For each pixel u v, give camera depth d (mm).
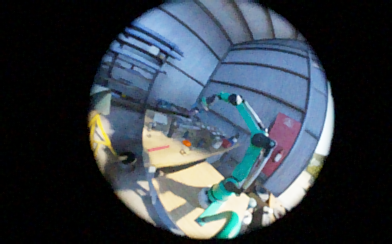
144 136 365
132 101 1281
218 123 2498
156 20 712
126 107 1425
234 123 2029
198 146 628
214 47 2540
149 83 1799
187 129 850
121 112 1126
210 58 2737
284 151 1033
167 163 321
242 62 2273
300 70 959
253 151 205
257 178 1220
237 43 2671
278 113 1398
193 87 2977
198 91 3221
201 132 990
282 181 910
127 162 520
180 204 163
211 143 826
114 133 635
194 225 85
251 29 1629
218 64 3034
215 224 104
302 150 843
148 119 550
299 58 899
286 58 1253
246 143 1769
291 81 1199
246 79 2177
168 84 2262
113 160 352
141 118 1558
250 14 917
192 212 145
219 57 2968
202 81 3102
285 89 1331
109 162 279
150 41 858
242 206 219
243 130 1820
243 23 1484
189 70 2497
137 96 1688
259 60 1938
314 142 632
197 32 1756
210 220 75
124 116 1131
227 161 1963
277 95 1474
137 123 1331
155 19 667
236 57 2649
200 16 1309
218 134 1235
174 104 2609
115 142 556
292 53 1029
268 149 148
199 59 2494
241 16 1128
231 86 2503
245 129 1883
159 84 2050
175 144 498
